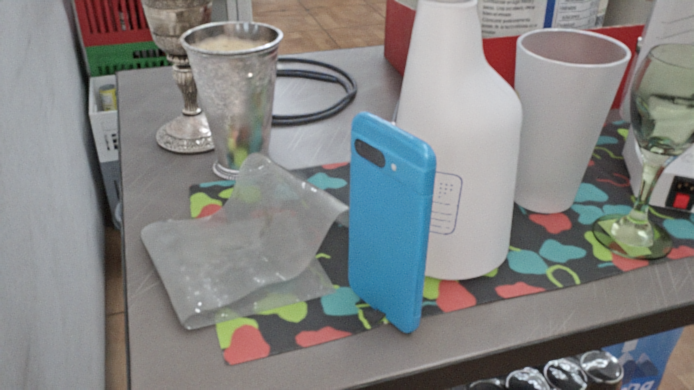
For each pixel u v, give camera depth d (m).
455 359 0.432
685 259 0.527
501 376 0.779
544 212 0.576
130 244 0.533
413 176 0.377
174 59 0.633
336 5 4.369
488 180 0.452
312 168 0.640
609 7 0.875
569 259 0.522
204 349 0.435
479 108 0.431
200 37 0.599
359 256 0.458
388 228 0.418
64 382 1.129
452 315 0.467
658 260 0.523
